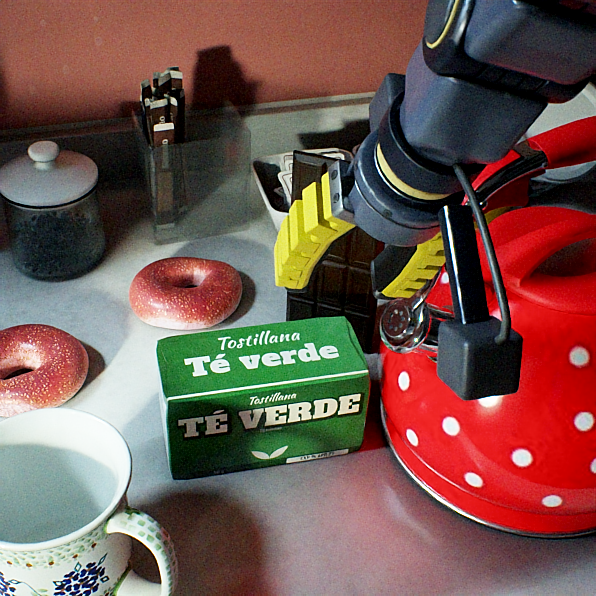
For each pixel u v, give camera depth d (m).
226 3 0.826
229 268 0.754
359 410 0.596
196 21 0.828
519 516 0.569
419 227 0.366
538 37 0.258
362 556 0.558
